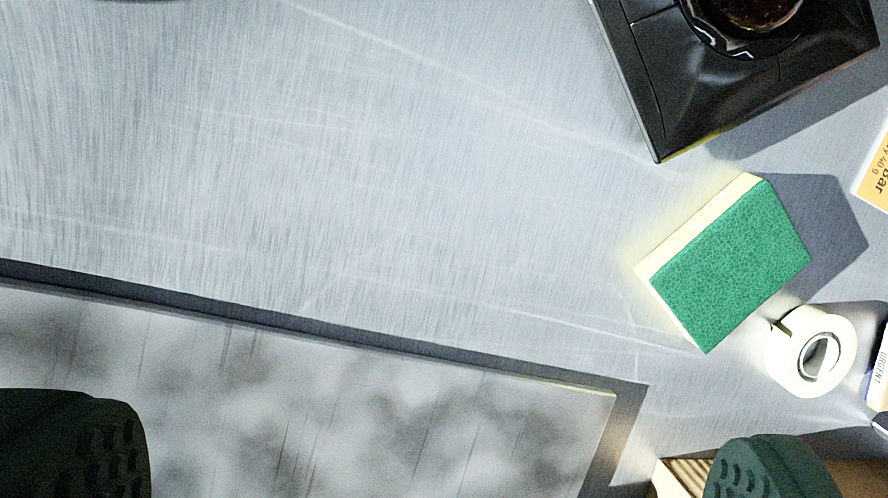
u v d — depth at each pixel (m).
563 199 0.343
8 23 0.237
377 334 0.328
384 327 0.329
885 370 0.475
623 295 0.379
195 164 0.267
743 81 0.324
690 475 0.427
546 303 0.361
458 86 0.302
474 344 0.352
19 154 0.247
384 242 0.314
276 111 0.274
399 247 0.317
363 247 0.310
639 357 0.399
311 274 0.305
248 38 0.259
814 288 0.438
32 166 0.249
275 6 0.259
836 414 0.493
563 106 0.326
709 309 0.379
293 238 0.296
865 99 0.399
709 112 0.327
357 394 0.326
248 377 0.300
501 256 0.340
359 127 0.290
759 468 0.095
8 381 0.263
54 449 0.067
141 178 0.261
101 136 0.252
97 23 0.242
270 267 0.296
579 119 0.331
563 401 0.377
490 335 0.354
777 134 0.382
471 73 0.302
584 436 0.392
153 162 0.261
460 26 0.292
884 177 0.425
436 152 0.309
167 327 0.277
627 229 0.365
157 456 0.294
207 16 0.251
